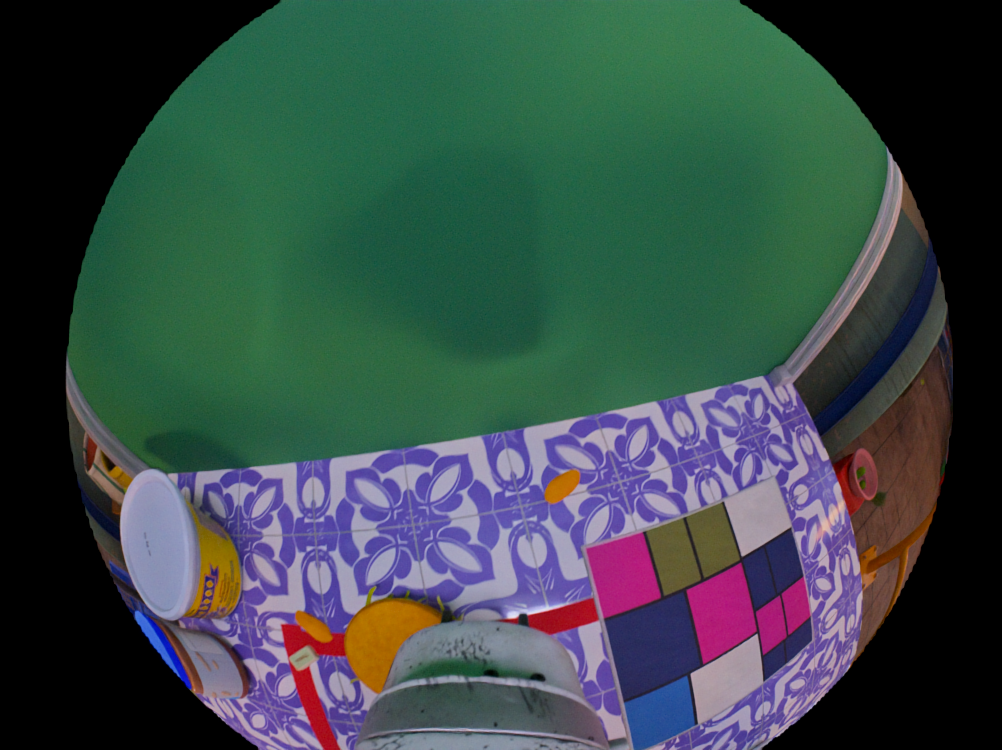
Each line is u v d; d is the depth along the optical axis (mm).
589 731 58
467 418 385
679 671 263
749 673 242
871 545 942
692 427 446
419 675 86
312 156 137
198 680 103
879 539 946
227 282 176
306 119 118
